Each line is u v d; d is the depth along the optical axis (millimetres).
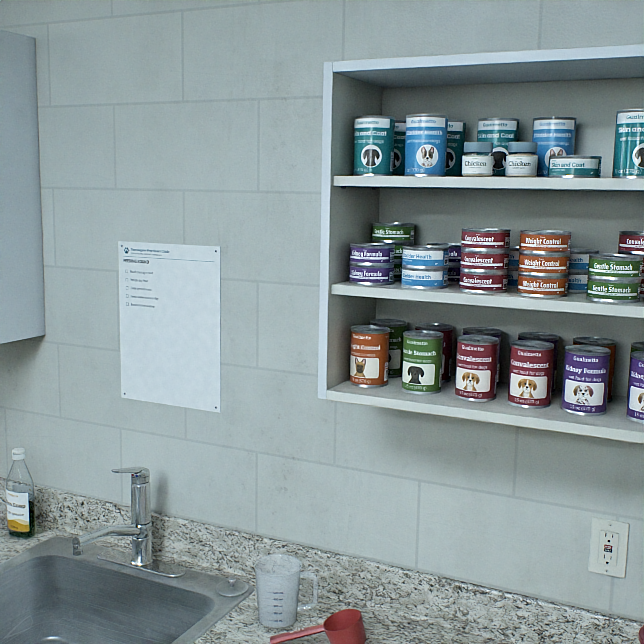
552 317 1601
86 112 2042
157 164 1969
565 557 1662
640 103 1482
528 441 1664
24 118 2069
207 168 1910
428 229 1686
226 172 1889
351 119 1564
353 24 1709
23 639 2047
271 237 1860
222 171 1893
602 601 1642
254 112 1837
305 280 1837
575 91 1528
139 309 2048
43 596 2085
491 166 1455
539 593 1696
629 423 1373
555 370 1559
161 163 1964
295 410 1893
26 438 2282
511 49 1577
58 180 2110
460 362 1509
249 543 1973
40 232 2150
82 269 2114
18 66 2038
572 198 1555
